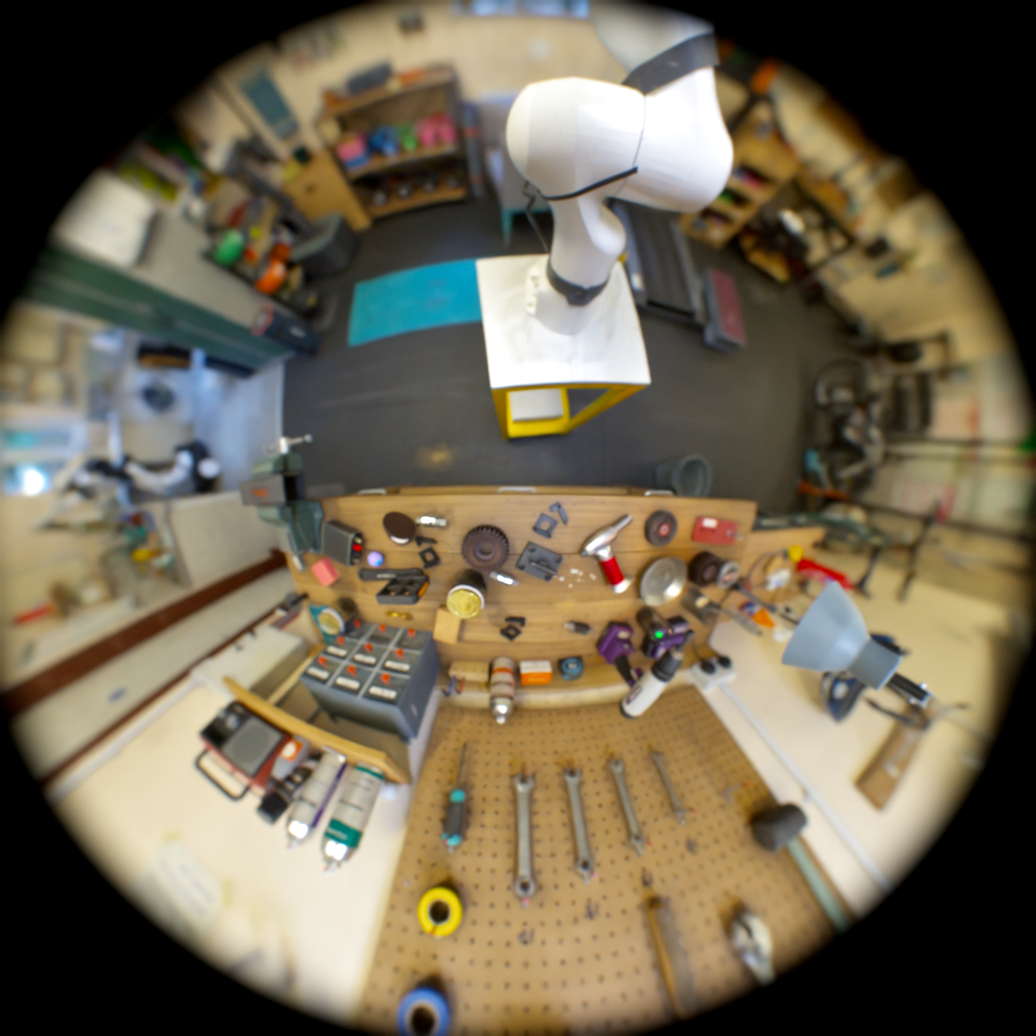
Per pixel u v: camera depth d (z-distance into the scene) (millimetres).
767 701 284
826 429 1023
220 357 697
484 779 269
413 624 535
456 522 461
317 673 333
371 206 661
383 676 353
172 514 544
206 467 1184
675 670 289
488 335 388
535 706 469
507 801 226
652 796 190
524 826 173
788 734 175
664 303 871
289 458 371
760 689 328
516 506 449
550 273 245
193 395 1095
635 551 471
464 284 997
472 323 1082
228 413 1187
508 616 513
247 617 714
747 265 704
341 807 132
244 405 1178
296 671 459
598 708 424
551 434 1249
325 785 165
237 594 865
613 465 1281
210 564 791
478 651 551
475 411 1227
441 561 484
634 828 140
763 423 1118
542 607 508
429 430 1259
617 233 144
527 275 343
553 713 426
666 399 1154
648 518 444
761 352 955
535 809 209
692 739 275
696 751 245
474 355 1139
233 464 1317
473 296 1023
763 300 793
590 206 106
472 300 1032
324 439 1272
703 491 1068
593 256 179
